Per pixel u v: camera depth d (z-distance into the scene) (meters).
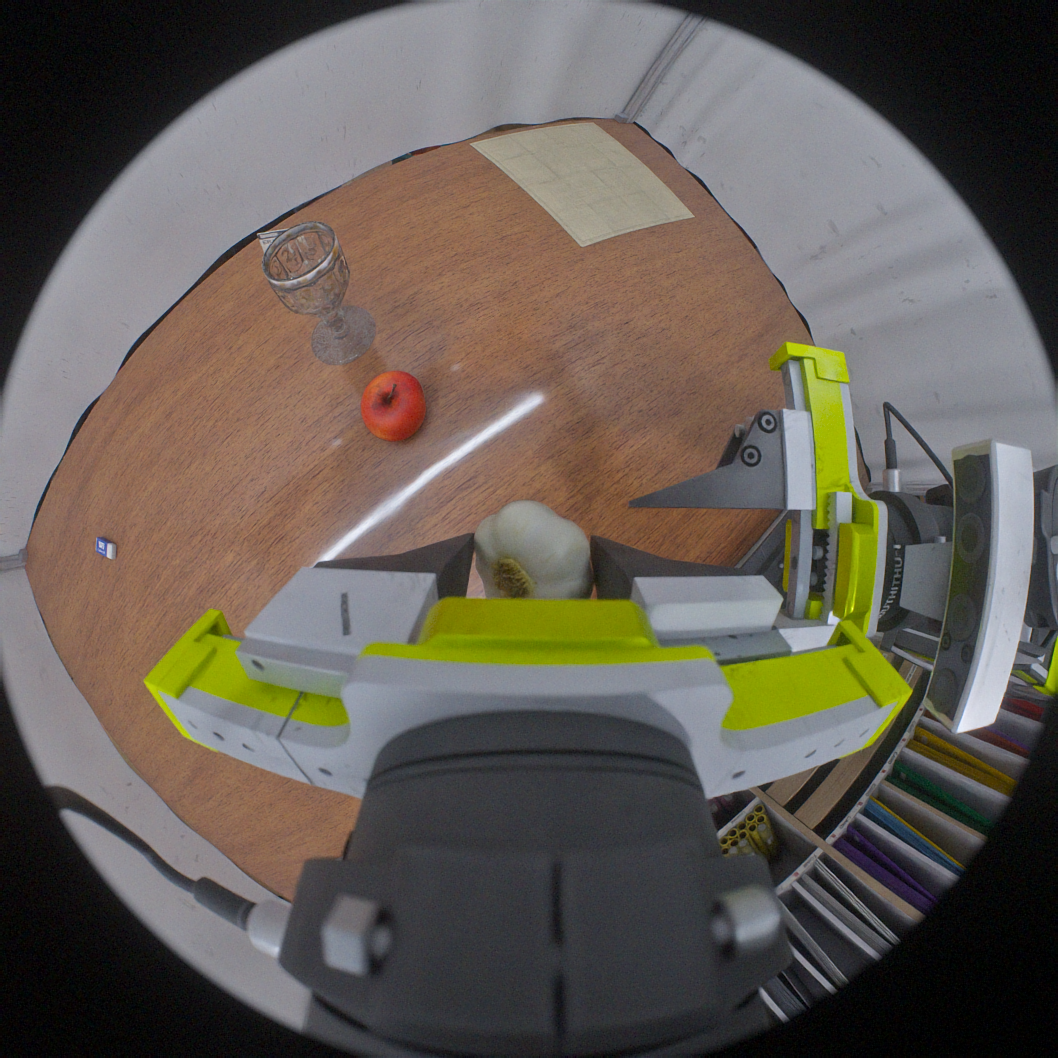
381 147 0.275
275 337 0.312
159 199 0.119
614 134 0.376
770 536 0.435
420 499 0.368
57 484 0.221
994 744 0.360
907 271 0.239
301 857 0.352
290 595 0.073
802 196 0.299
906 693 0.050
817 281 0.399
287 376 0.322
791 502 0.112
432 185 0.330
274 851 0.341
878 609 0.096
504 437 0.383
